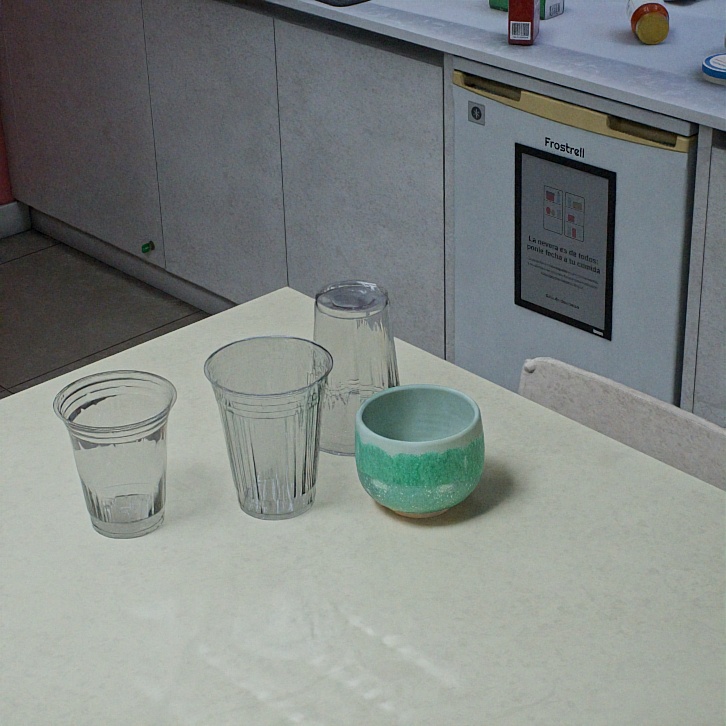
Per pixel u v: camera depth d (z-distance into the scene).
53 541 1.308
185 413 1.478
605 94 2.930
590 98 2.968
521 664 1.158
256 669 1.162
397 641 1.185
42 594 1.247
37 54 4.282
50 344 4.069
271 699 1.133
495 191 3.221
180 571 1.267
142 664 1.170
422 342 3.553
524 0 3.090
